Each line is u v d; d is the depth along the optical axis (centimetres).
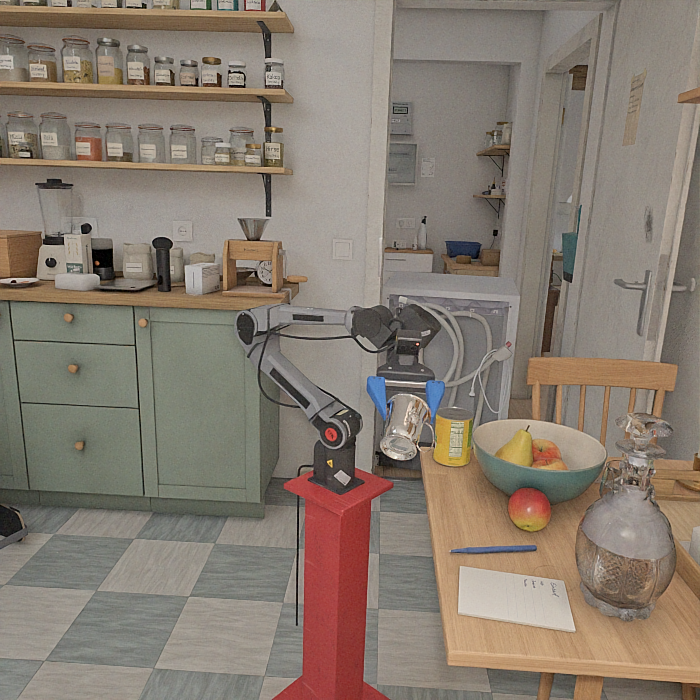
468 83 467.4
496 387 270.9
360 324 113.2
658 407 160.0
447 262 445.7
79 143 234.1
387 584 204.3
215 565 211.4
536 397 160.8
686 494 115.3
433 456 127.1
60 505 246.4
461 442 122.3
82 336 221.5
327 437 120.2
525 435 111.0
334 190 245.3
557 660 72.9
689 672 72.3
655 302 163.0
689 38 150.2
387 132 239.9
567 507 108.8
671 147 157.0
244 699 156.4
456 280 300.7
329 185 244.9
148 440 230.2
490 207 489.1
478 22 371.2
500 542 97.0
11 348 224.2
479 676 166.5
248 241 218.3
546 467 106.8
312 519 126.1
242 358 220.7
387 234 499.0
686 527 102.3
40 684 159.1
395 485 274.1
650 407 168.4
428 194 489.3
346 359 262.5
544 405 388.0
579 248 252.4
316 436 272.1
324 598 127.9
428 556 220.9
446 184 486.6
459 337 262.8
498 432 121.8
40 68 226.0
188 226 251.0
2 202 254.1
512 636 76.3
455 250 465.4
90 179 249.7
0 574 202.9
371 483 126.5
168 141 244.2
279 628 182.0
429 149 480.8
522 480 102.5
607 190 218.3
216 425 227.8
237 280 243.7
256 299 214.5
